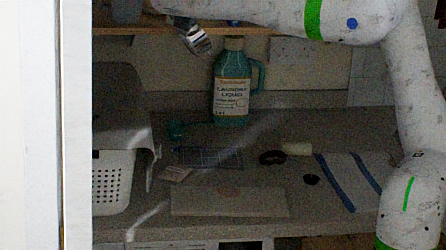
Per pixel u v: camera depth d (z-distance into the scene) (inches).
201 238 91.74
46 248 79.83
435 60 118.02
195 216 92.85
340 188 98.92
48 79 73.37
